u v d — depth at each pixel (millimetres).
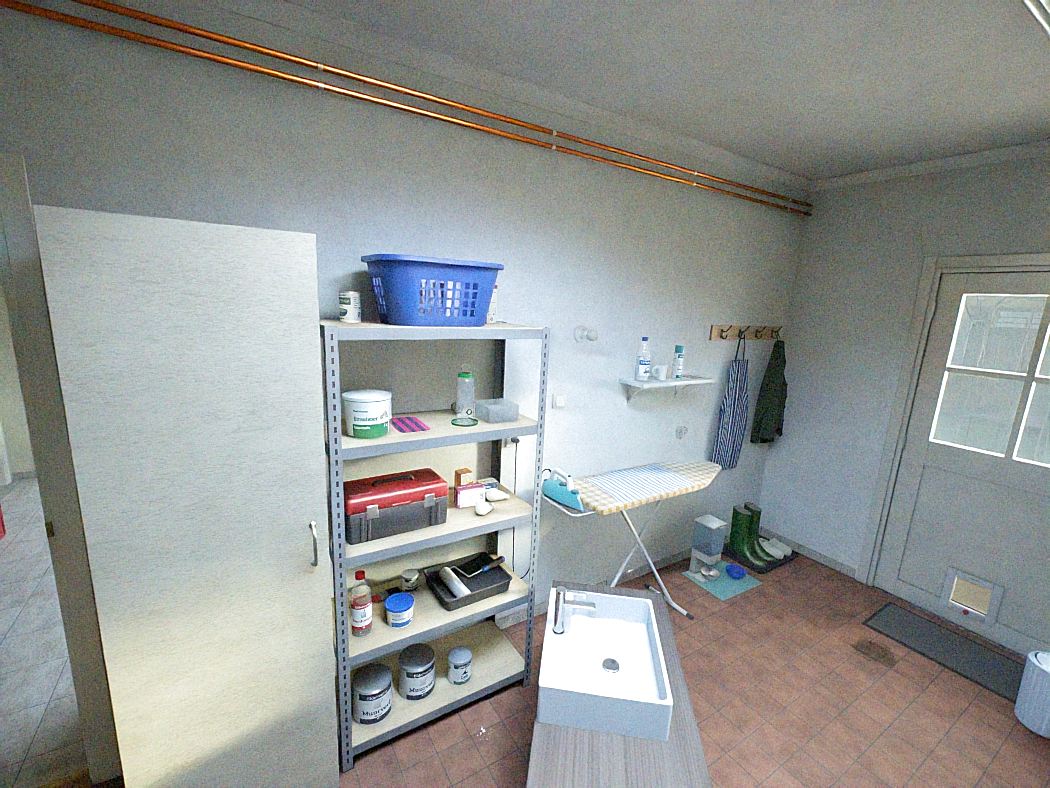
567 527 2749
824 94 1992
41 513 3651
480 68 1896
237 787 1474
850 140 2504
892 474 3055
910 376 2928
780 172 3098
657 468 2763
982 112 2091
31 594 2720
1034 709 2115
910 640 2683
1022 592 2598
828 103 2076
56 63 1317
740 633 2681
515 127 2084
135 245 1090
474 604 2045
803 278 3452
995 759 1985
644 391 2871
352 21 1622
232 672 1396
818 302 3376
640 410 2885
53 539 1515
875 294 3076
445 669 2194
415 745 1923
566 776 1273
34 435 1442
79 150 1375
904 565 3058
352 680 1915
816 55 1694
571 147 2257
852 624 2806
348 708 1753
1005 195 2535
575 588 2108
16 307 1367
